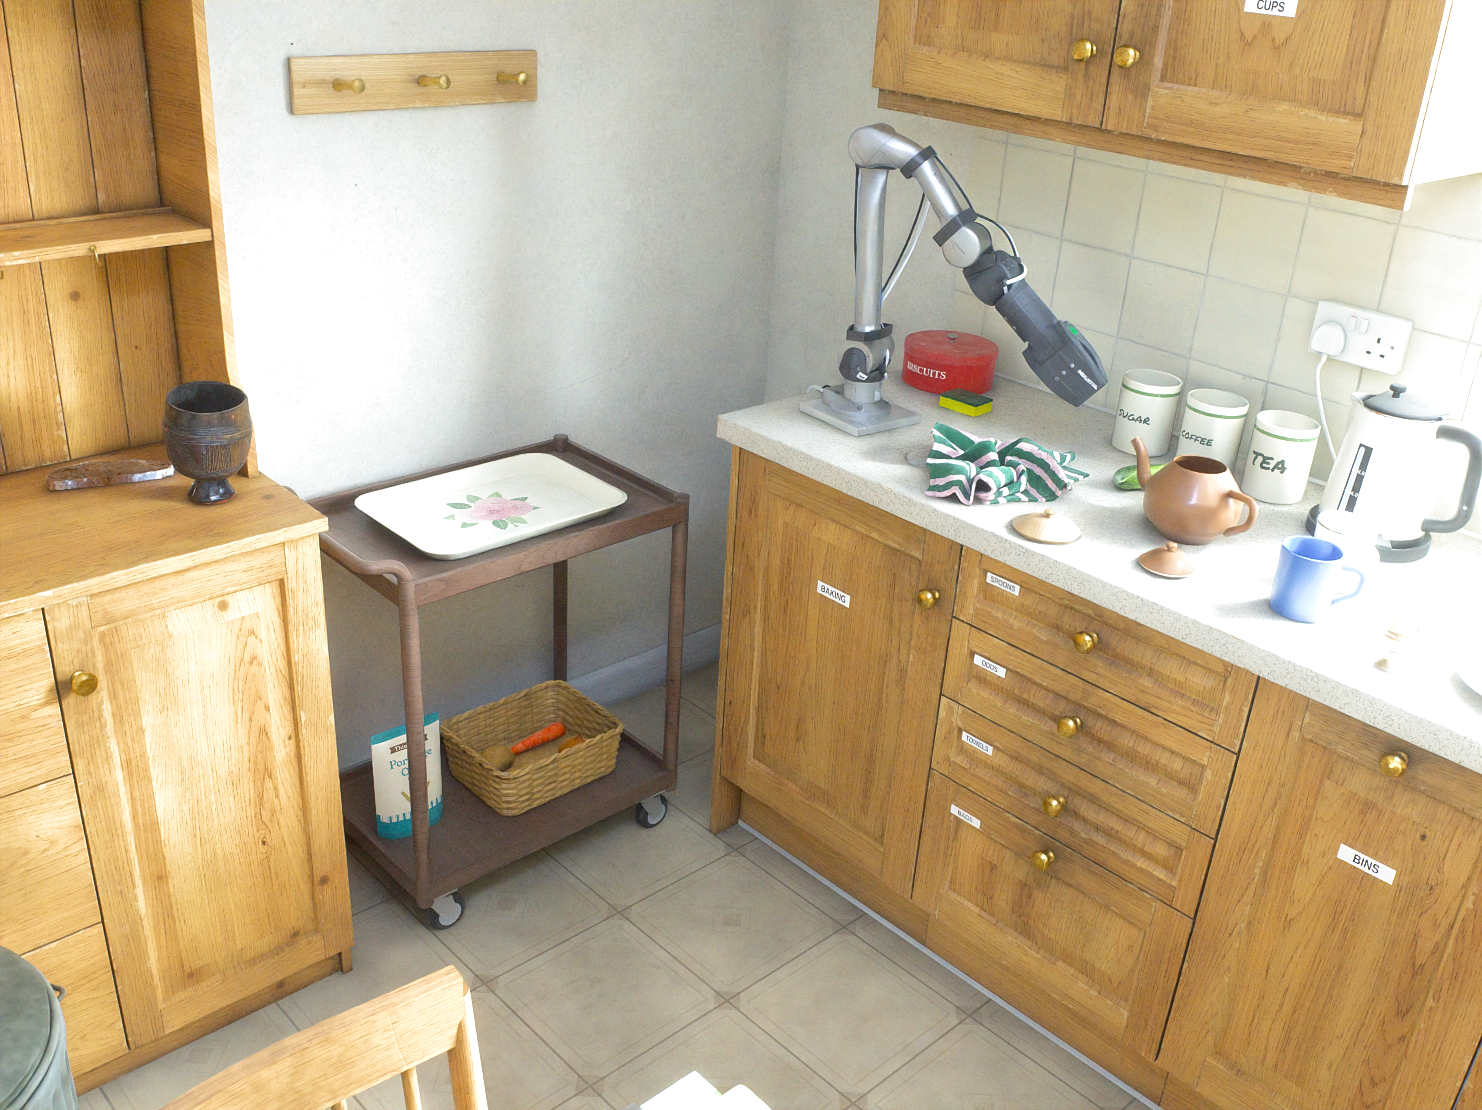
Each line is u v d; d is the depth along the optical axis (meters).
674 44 2.664
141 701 1.877
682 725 3.143
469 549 2.223
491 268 2.557
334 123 2.239
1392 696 1.622
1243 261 2.257
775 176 2.983
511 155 2.498
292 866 2.168
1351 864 1.746
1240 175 1.924
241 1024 2.230
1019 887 2.192
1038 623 2.033
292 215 2.246
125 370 2.107
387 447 2.539
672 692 2.640
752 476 2.406
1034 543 1.963
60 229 1.890
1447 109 1.761
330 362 2.393
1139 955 2.053
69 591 1.735
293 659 2.029
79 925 1.930
